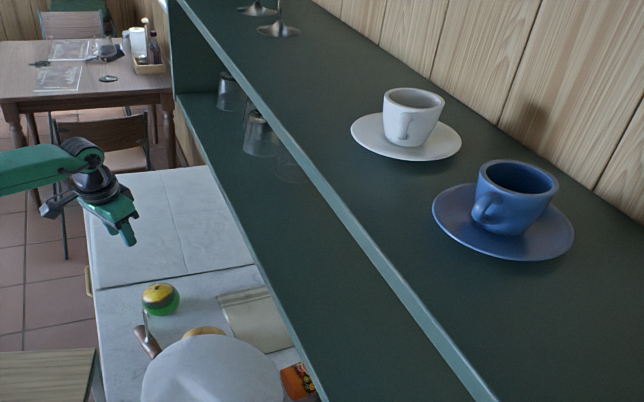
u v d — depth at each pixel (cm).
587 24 52.7
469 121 67.4
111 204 92.8
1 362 113.2
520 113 62.9
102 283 122.4
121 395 99.5
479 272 43.1
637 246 47.8
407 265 43.1
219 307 119.9
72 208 289.7
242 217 92.9
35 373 111.7
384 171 55.3
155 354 104.8
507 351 36.5
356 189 52.0
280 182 103.3
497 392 33.6
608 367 36.0
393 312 76.8
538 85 59.7
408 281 41.6
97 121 212.1
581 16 53.2
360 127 60.8
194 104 129.3
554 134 58.8
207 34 89.5
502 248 44.3
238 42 85.6
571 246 45.1
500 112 66.2
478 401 34.9
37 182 80.7
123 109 394.3
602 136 53.3
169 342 110.6
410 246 45.2
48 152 82.8
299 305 76.5
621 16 49.3
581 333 38.4
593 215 51.5
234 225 144.3
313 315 75.1
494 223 45.3
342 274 82.7
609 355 36.9
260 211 94.8
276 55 82.0
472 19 67.8
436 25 74.8
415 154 56.8
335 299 78.1
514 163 47.1
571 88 55.7
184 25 123.5
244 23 94.4
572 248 46.8
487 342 37.0
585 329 38.8
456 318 38.7
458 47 71.2
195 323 115.4
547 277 43.3
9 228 271.6
